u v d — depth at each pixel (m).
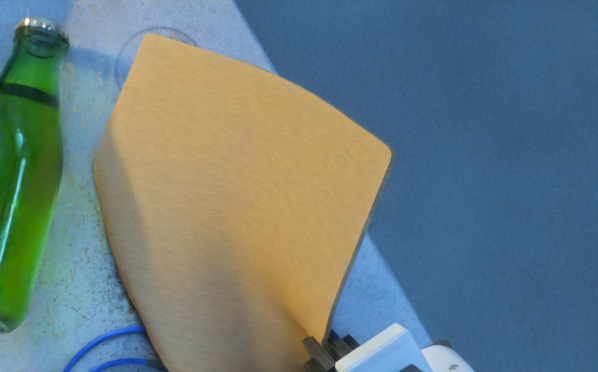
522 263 1.744
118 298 0.838
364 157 0.716
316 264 0.738
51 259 0.843
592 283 1.739
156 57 0.829
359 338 0.833
